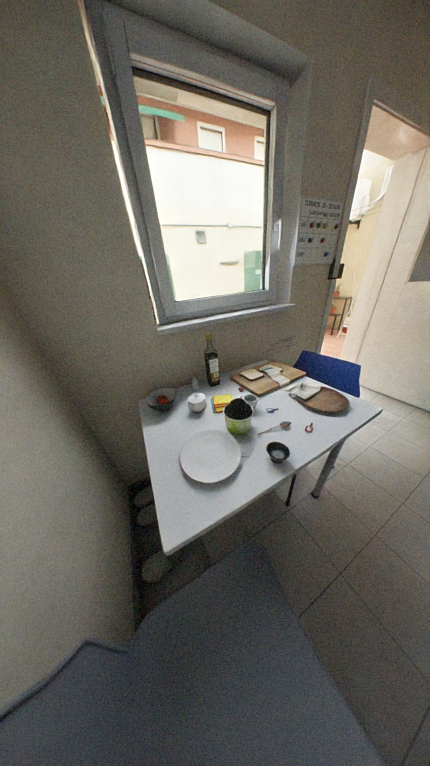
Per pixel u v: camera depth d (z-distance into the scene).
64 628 0.348
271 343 1.148
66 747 0.213
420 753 0.398
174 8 0.454
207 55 0.531
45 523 0.399
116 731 0.269
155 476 0.493
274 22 0.521
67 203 0.508
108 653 0.315
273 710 0.298
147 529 0.950
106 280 0.634
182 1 0.444
